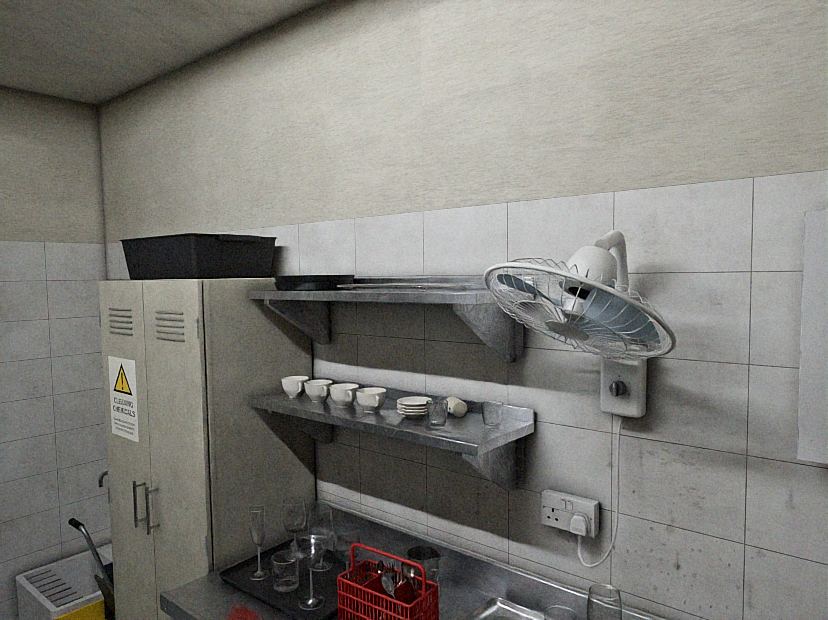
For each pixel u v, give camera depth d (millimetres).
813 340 1069
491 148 1660
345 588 1580
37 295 3039
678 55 1333
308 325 2046
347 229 2048
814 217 1057
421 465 1898
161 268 2082
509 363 1665
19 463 3001
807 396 1080
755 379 1274
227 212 2506
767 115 1230
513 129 1612
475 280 1695
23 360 3000
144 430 2119
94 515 3289
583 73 1477
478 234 1705
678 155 1346
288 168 2231
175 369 1950
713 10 1283
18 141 2952
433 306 1826
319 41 2080
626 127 1417
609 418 1488
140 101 2927
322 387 1878
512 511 1689
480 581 1739
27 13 2105
